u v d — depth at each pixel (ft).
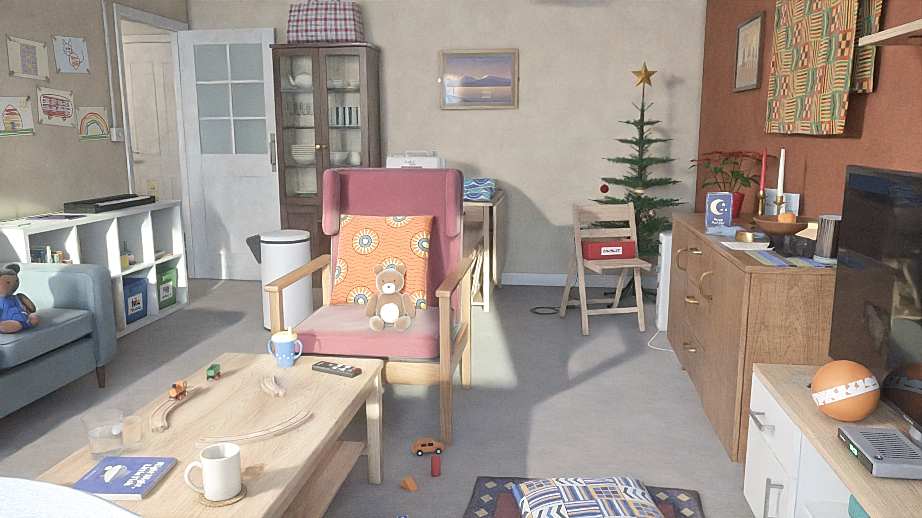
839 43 7.717
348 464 7.329
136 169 20.866
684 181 17.045
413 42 17.400
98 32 14.638
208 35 17.599
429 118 17.680
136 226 14.568
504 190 17.728
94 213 13.102
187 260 19.026
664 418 9.657
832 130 7.937
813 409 5.847
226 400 6.602
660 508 7.319
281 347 7.437
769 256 7.400
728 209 9.612
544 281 17.947
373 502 7.498
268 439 5.762
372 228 10.158
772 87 10.052
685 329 10.163
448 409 8.743
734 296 7.416
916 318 5.042
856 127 7.899
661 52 16.595
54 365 9.611
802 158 9.628
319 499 6.634
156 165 20.749
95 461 5.388
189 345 13.037
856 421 5.603
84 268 10.389
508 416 9.743
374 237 10.083
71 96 13.861
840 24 7.694
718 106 14.808
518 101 17.283
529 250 17.910
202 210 18.499
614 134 17.089
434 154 15.915
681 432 9.207
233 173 18.133
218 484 4.728
